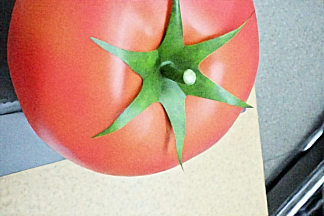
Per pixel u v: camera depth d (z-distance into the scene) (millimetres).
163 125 154
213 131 161
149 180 287
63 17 141
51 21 142
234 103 157
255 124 304
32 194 266
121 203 284
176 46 149
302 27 1223
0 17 177
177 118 154
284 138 1271
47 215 271
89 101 145
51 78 144
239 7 154
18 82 153
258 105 1226
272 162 1273
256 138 306
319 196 1192
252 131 304
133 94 148
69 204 274
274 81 1227
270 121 1246
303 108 1272
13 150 188
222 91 155
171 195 294
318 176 1179
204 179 299
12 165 189
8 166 189
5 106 184
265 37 1194
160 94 153
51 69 143
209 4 148
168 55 151
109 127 146
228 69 157
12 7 178
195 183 298
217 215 308
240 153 304
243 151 305
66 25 141
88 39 141
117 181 281
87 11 141
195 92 154
